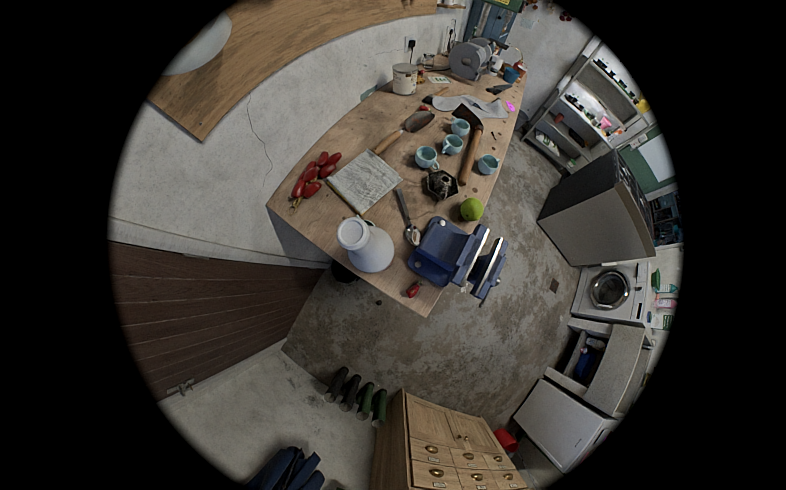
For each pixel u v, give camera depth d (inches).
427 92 22.42
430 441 22.84
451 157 19.34
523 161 60.49
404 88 20.58
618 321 23.63
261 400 23.42
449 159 19.27
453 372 44.54
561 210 40.51
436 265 16.19
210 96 5.31
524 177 58.66
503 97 23.10
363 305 49.46
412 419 29.35
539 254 52.01
